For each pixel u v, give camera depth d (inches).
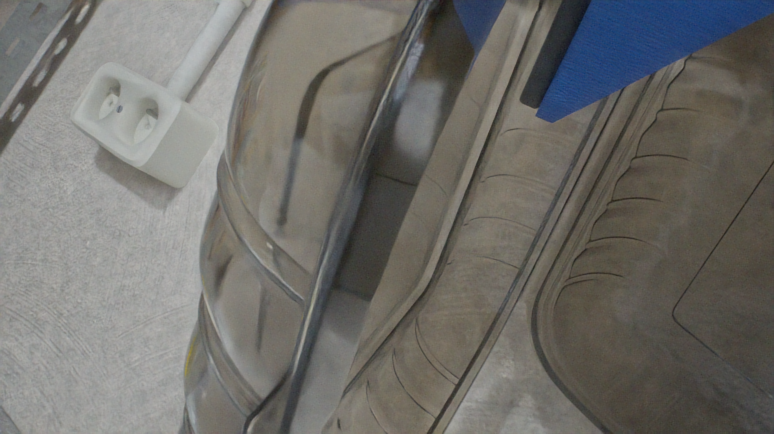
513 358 14.39
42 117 25.30
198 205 20.12
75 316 20.79
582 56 2.10
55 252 22.26
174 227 20.24
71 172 23.37
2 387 21.12
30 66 26.91
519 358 14.33
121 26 25.10
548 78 2.32
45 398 20.13
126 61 24.20
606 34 1.97
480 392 14.45
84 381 19.67
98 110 21.84
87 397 19.40
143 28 24.44
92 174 22.83
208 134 20.51
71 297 21.17
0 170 25.31
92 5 26.46
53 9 24.78
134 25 24.75
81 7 26.76
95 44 25.44
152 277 19.92
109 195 22.06
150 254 20.29
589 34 2.00
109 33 25.28
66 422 19.42
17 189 24.42
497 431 14.01
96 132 20.59
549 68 2.28
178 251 19.82
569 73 2.20
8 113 26.42
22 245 23.16
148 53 23.79
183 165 20.26
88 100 21.52
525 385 14.08
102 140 20.32
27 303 21.99
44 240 22.73
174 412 17.85
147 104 20.50
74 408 19.48
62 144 24.16
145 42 24.09
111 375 19.29
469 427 14.29
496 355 14.57
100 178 22.57
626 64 2.04
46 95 25.69
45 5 25.74
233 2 21.66
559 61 2.24
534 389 13.97
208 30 21.57
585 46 2.05
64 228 22.49
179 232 20.07
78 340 20.37
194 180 20.56
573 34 2.12
